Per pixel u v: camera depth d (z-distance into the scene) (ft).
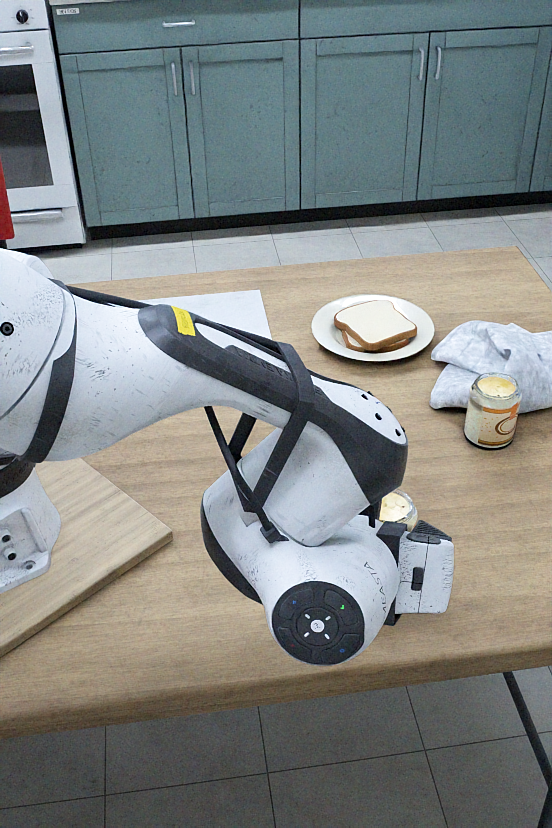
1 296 1.652
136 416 1.856
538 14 9.714
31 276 1.745
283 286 5.141
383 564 2.341
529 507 3.669
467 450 3.962
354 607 2.088
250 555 2.204
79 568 3.384
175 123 9.907
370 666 3.072
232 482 2.278
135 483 3.835
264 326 4.795
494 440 3.908
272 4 9.269
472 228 11.035
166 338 1.845
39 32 9.011
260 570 2.180
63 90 9.841
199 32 9.343
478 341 4.404
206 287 5.151
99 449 1.882
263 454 2.254
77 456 1.871
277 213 11.123
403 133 10.373
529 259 10.380
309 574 2.109
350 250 10.635
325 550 2.254
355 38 9.597
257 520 2.216
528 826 5.064
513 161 10.794
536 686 5.807
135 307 2.030
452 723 5.607
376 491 2.198
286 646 2.139
